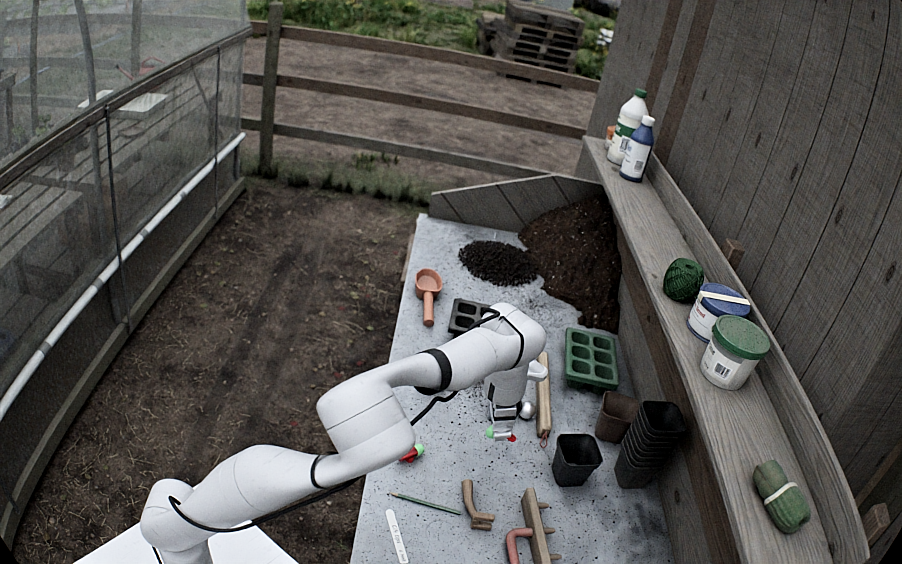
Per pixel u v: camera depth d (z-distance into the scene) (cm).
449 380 76.5
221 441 215.0
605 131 267.4
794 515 63.8
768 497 68.5
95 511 171.6
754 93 131.4
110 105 191.6
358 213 391.9
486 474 121.2
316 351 270.8
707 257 125.1
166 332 259.5
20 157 143.7
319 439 226.9
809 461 75.1
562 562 104.6
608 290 178.6
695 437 113.3
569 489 120.9
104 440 198.7
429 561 100.8
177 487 81.6
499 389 98.5
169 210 267.4
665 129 191.7
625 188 160.7
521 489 119.1
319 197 401.9
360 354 275.1
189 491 82.4
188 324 267.7
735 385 90.6
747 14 136.6
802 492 72.5
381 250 357.4
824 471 70.6
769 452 79.4
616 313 175.3
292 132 405.3
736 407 87.7
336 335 283.2
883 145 80.6
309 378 255.1
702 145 160.2
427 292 168.1
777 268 113.2
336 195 408.6
